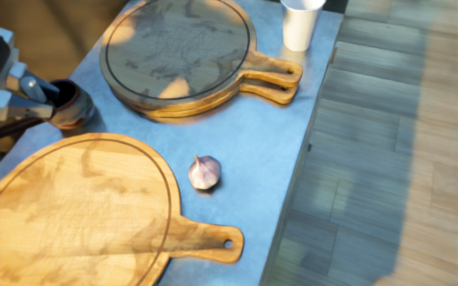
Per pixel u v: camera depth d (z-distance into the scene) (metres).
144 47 0.695
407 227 1.306
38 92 0.338
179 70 0.657
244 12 0.729
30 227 0.533
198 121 0.635
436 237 1.281
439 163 1.431
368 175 1.424
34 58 1.081
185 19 0.731
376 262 1.250
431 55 1.732
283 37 0.733
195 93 0.625
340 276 1.234
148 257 0.496
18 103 0.328
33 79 0.331
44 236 0.524
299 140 0.598
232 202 0.548
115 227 0.522
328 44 0.712
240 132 0.616
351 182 1.413
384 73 1.696
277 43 0.725
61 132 0.644
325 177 1.432
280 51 0.713
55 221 0.535
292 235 1.318
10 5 0.923
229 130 0.620
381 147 1.487
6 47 0.321
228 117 0.635
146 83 0.645
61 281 0.488
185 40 0.698
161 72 0.657
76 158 0.591
